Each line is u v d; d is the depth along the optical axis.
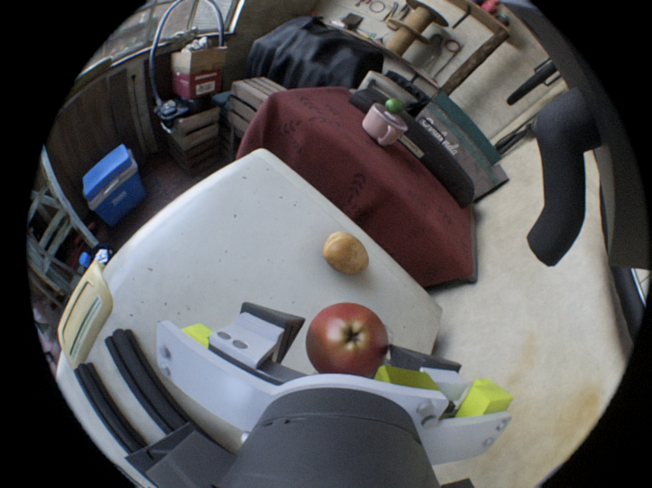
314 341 0.119
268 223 0.312
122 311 0.139
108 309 0.121
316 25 0.653
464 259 0.503
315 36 0.616
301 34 0.613
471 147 0.647
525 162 0.569
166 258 0.208
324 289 0.312
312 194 0.381
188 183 1.072
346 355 0.104
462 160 0.716
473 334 0.402
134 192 0.719
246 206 0.304
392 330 0.341
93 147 0.318
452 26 0.518
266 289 0.268
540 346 0.201
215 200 0.280
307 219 0.352
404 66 1.017
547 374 0.143
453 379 0.063
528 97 0.590
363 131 0.531
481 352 0.339
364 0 0.579
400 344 0.336
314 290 0.303
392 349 0.122
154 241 0.204
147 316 0.162
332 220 0.379
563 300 0.200
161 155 0.994
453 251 0.495
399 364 0.101
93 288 0.109
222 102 0.955
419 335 0.367
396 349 0.115
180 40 0.345
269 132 0.521
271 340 0.073
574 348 0.114
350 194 0.554
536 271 0.321
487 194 0.773
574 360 0.099
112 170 0.454
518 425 0.119
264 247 0.293
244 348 0.058
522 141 0.654
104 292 0.123
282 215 0.331
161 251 0.206
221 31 0.489
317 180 0.577
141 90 0.435
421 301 0.408
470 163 0.702
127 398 0.082
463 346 0.402
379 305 0.350
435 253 0.522
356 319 0.119
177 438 0.083
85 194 0.315
